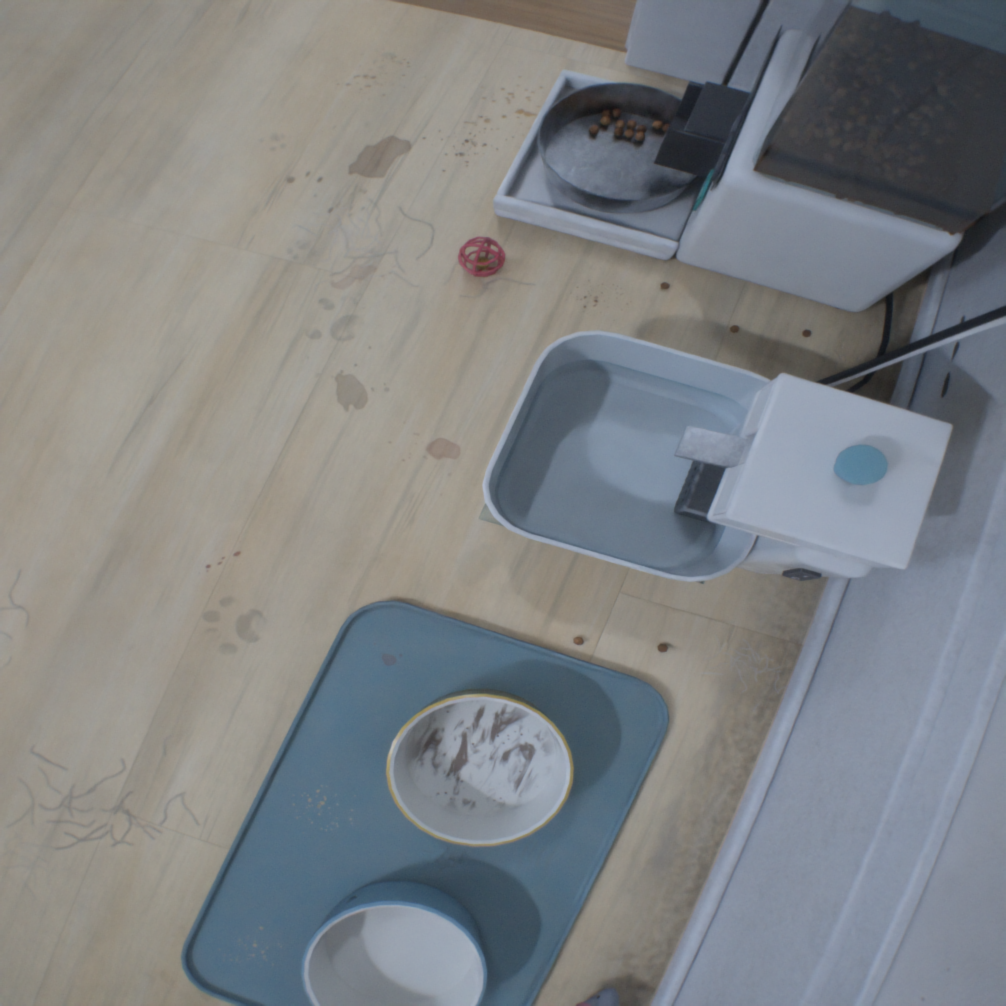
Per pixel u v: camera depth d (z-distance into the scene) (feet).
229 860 1.497
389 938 1.470
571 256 1.741
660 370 1.527
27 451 1.656
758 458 1.073
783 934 1.210
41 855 1.516
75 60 1.828
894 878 1.044
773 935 1.237
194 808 1.538
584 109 1.705
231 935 1.484
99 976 1.476
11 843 1.519
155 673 1.582
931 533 1.344
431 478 1.654
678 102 1.641
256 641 1.595
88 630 1.594
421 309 1.716
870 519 1.061
